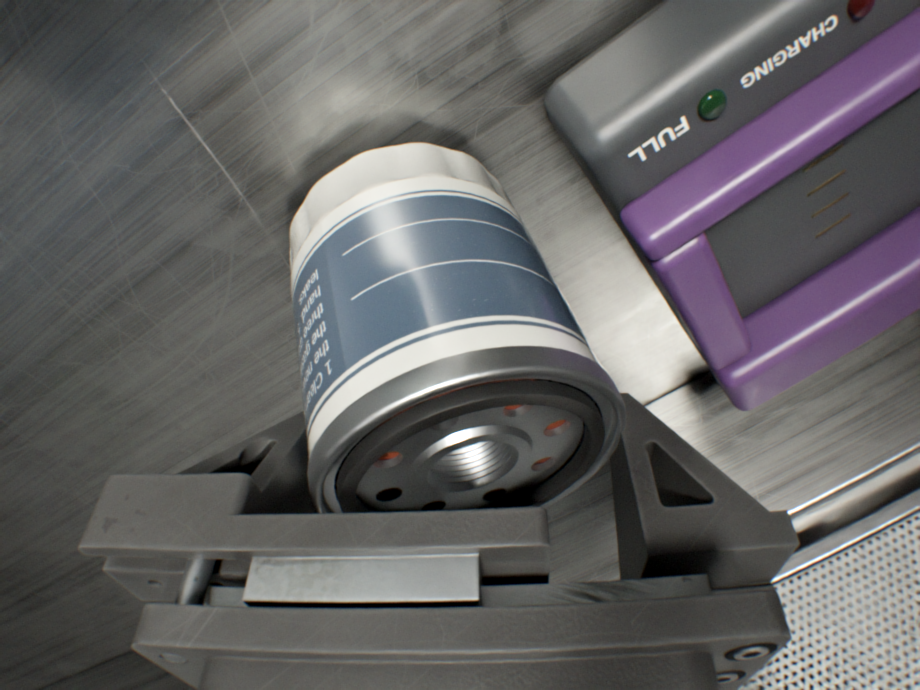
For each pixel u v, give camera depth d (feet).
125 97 0.460
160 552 0.330
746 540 0.377
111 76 0.444
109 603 1.169
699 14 0.455
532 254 0.482
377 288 0.418
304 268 0.497
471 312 0.390
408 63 0.506
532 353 0.371
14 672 1.375
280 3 0.441
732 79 0.447
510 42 0.515
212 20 0.436
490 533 0.316
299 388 0.799
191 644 0.285
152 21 0.423
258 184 0.556
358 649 0.278
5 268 0.541
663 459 0.445
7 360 0.625
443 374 0.355
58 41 0.411
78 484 0.832
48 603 1.106
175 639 0.287
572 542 1.030
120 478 0.365
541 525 0.317
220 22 0.439
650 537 0.387
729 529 0.384
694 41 0.445
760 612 0.268
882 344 0.927
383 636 0.281
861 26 0.434
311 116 0.520
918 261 0.613
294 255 0.537
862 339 0.693
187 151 0.511
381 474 0.431
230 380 0.751
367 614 0.290
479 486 0.478
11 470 0.769
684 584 0.308
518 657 0.276
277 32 0.457
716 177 0.477
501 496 0.514
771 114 0.471
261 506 0.374
